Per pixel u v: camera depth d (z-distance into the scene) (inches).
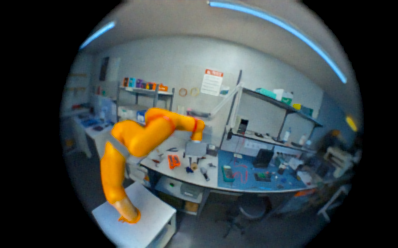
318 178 27.78
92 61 34.44
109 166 7.53
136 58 36.21
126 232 7.39
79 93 32.69
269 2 8.48
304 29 10.62
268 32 19.68
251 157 43.95
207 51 34.96
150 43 33.85
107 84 40.63
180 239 23.07
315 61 19.28
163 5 13.22
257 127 42.70
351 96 15.59
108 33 17.77
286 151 45.18
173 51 35.36
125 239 5.84
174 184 35.77
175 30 28.56
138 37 30.47
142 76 39.11
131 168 42.01
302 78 33.71
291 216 35.35
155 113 11.98
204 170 27.15
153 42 33.74
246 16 16.19
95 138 27.22
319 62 18.11
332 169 24.49
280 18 11.36
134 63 37.03
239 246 22.35
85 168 27.26
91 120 34.99
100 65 36.27
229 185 24.86
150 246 11.74
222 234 28.95
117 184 8.32
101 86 41.10
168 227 23.04
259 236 26.67
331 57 11.30
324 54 12.44
